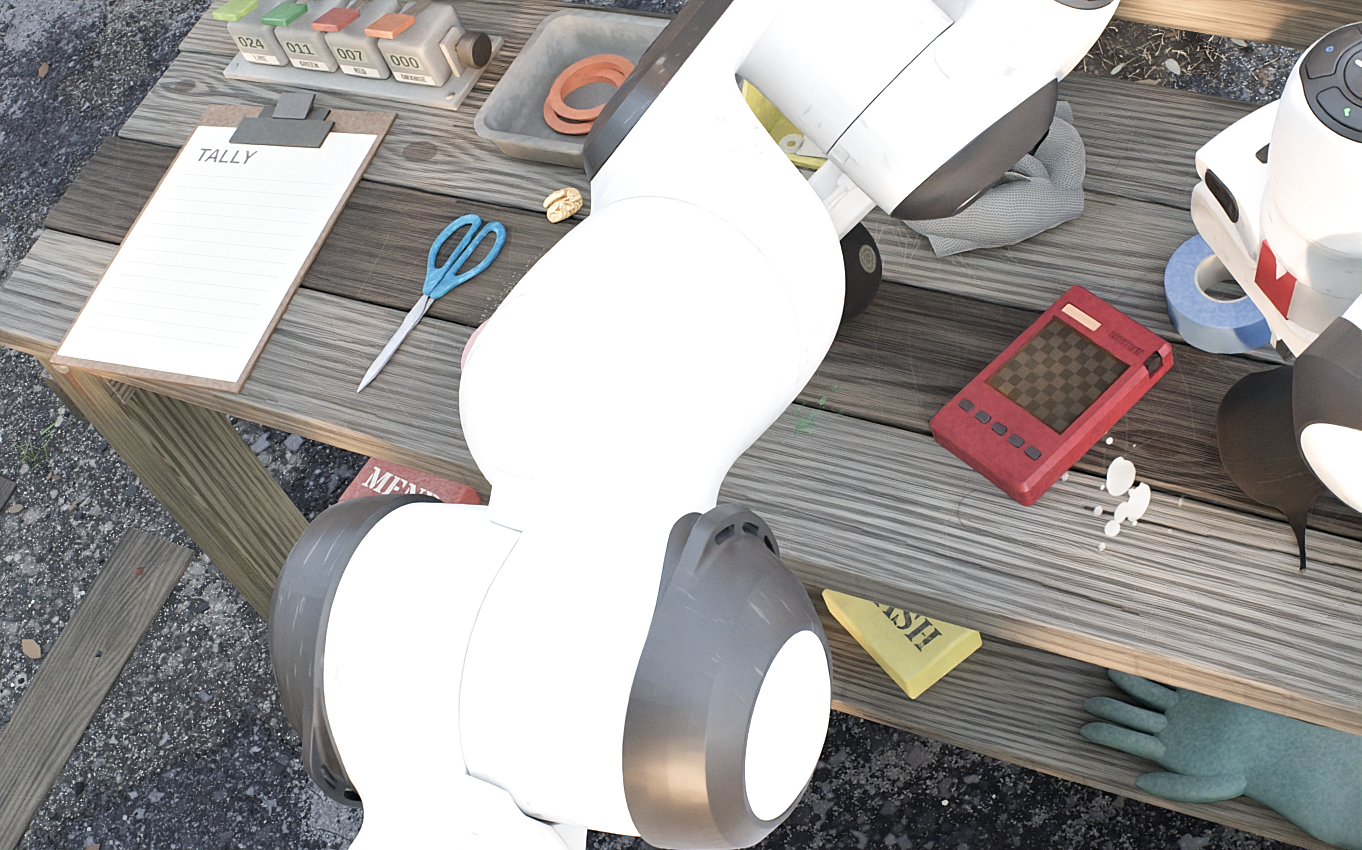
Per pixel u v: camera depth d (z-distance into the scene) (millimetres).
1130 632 1167
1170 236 1342
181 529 2586
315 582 677
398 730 657
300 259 1590
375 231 1590
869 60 893
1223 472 1214
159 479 1890
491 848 636
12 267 3061
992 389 1278
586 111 1571
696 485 672
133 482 2669
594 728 621
